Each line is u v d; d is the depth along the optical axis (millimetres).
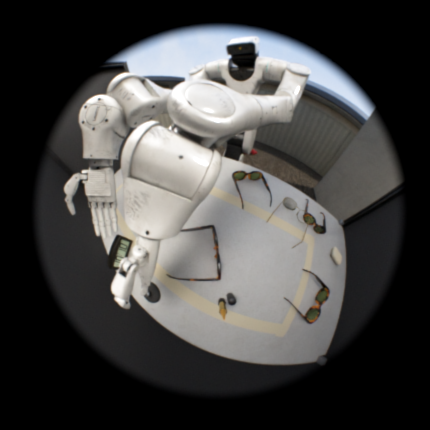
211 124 59
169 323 124
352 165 425
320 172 1916
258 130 2244
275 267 217
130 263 62
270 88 1260
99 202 102
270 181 393
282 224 285
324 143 1228
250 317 146
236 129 77
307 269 200
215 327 132
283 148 2261
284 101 96
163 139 56
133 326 61
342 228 268
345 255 190
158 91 70
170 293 175
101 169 82
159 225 82
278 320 128
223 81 1547
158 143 54
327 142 1139
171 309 150
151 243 91
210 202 321
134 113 65
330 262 194
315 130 1166
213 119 57
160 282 187
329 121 702
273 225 283
